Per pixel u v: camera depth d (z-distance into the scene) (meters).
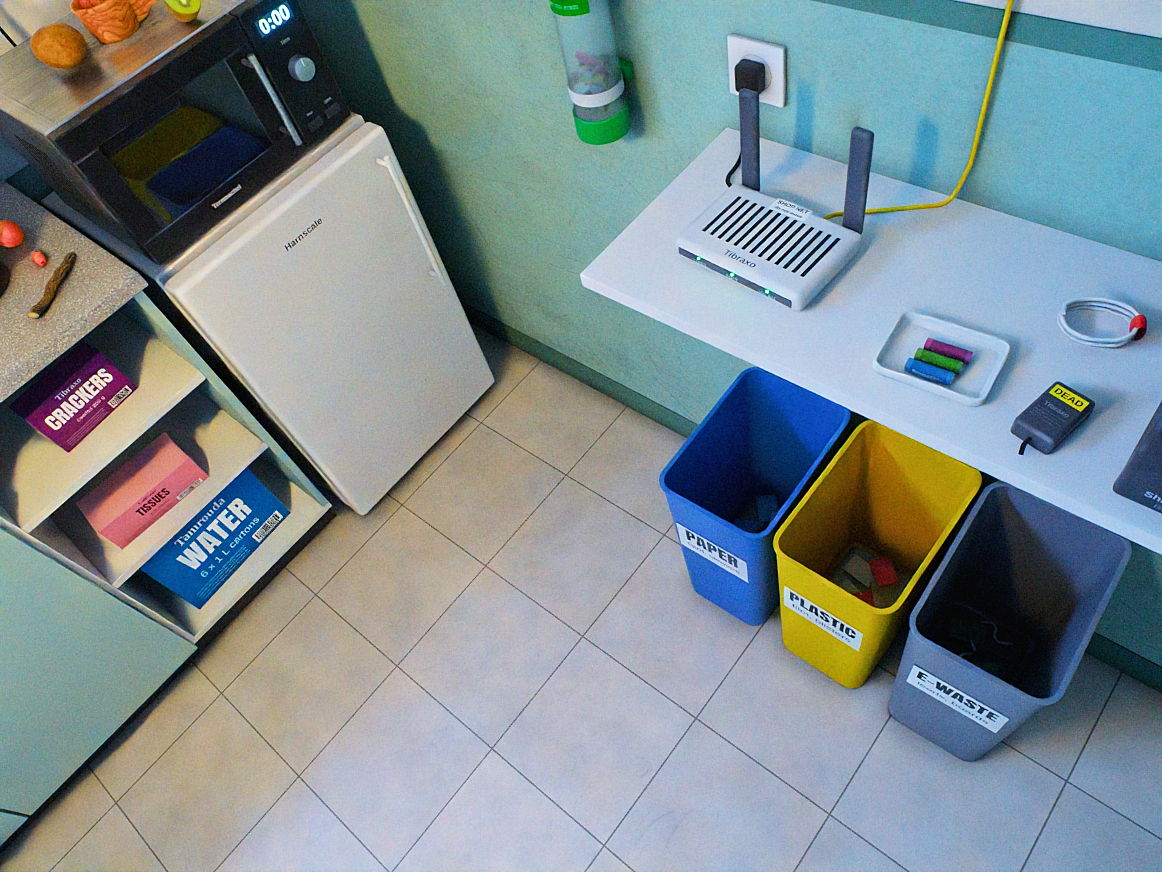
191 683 1.891
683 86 1.167
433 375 1.968
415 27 1.479
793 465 1.686
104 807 1.762
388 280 1.718
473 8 1.336
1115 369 0.834
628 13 1.131
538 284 1.922
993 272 0.934
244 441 1.741
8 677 1.485
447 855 1.578
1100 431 0.799
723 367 1.662
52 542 1.509
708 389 1.768
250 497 1.841
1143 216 0.874
